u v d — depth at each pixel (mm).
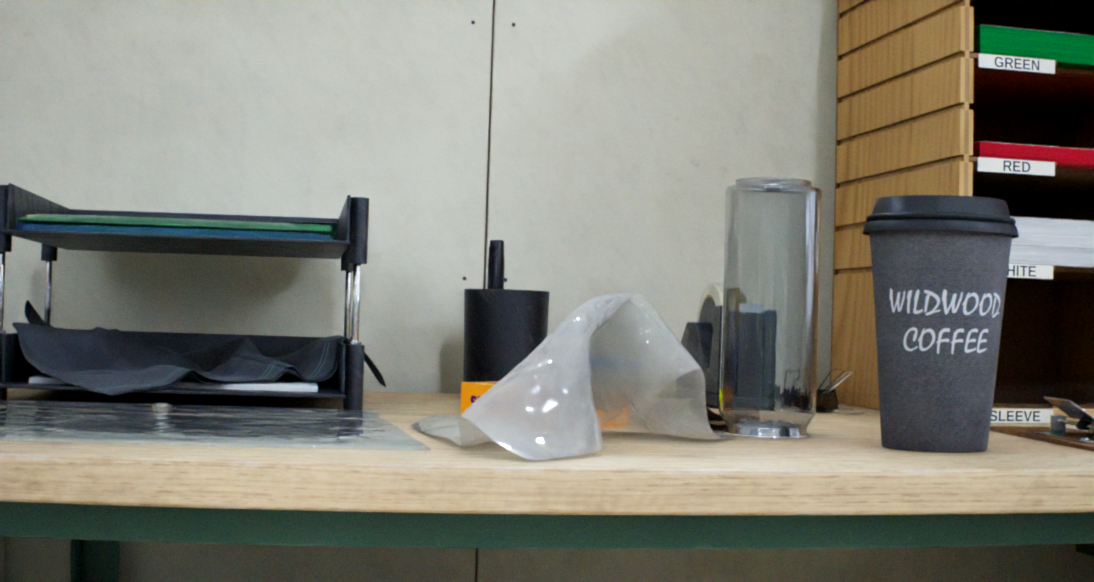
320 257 1397
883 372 937
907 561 1552
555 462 794
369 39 1471
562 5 1502
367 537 795
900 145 1338
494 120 1490
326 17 1465
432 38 1481
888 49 1370
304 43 1461
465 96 1485
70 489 728
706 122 1523
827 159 1543
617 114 1509
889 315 928
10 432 835
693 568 1516
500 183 1490
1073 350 1501
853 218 1452
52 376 1086
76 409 948
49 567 1417
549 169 1498
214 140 1447
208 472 739
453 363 1481
